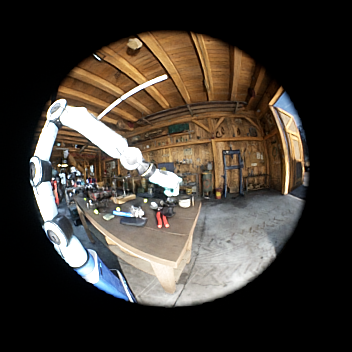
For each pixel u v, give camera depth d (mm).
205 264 561
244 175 3031
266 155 2420
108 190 840
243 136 2992
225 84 1730
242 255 462
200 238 1110
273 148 1893
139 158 312
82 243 584
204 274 409
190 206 630
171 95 2703
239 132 3000
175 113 3145
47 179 109
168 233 331
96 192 702
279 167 1615
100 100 2021
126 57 742
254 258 300
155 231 348
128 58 798
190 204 670
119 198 743
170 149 4276
